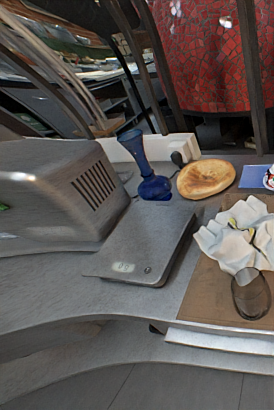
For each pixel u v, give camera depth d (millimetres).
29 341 566
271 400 977
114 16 670
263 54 1391
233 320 449
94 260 525
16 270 594
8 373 1073
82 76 2992
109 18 836
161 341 1021
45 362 1058
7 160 487
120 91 3572
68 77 1120
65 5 849
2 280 579
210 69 1420
